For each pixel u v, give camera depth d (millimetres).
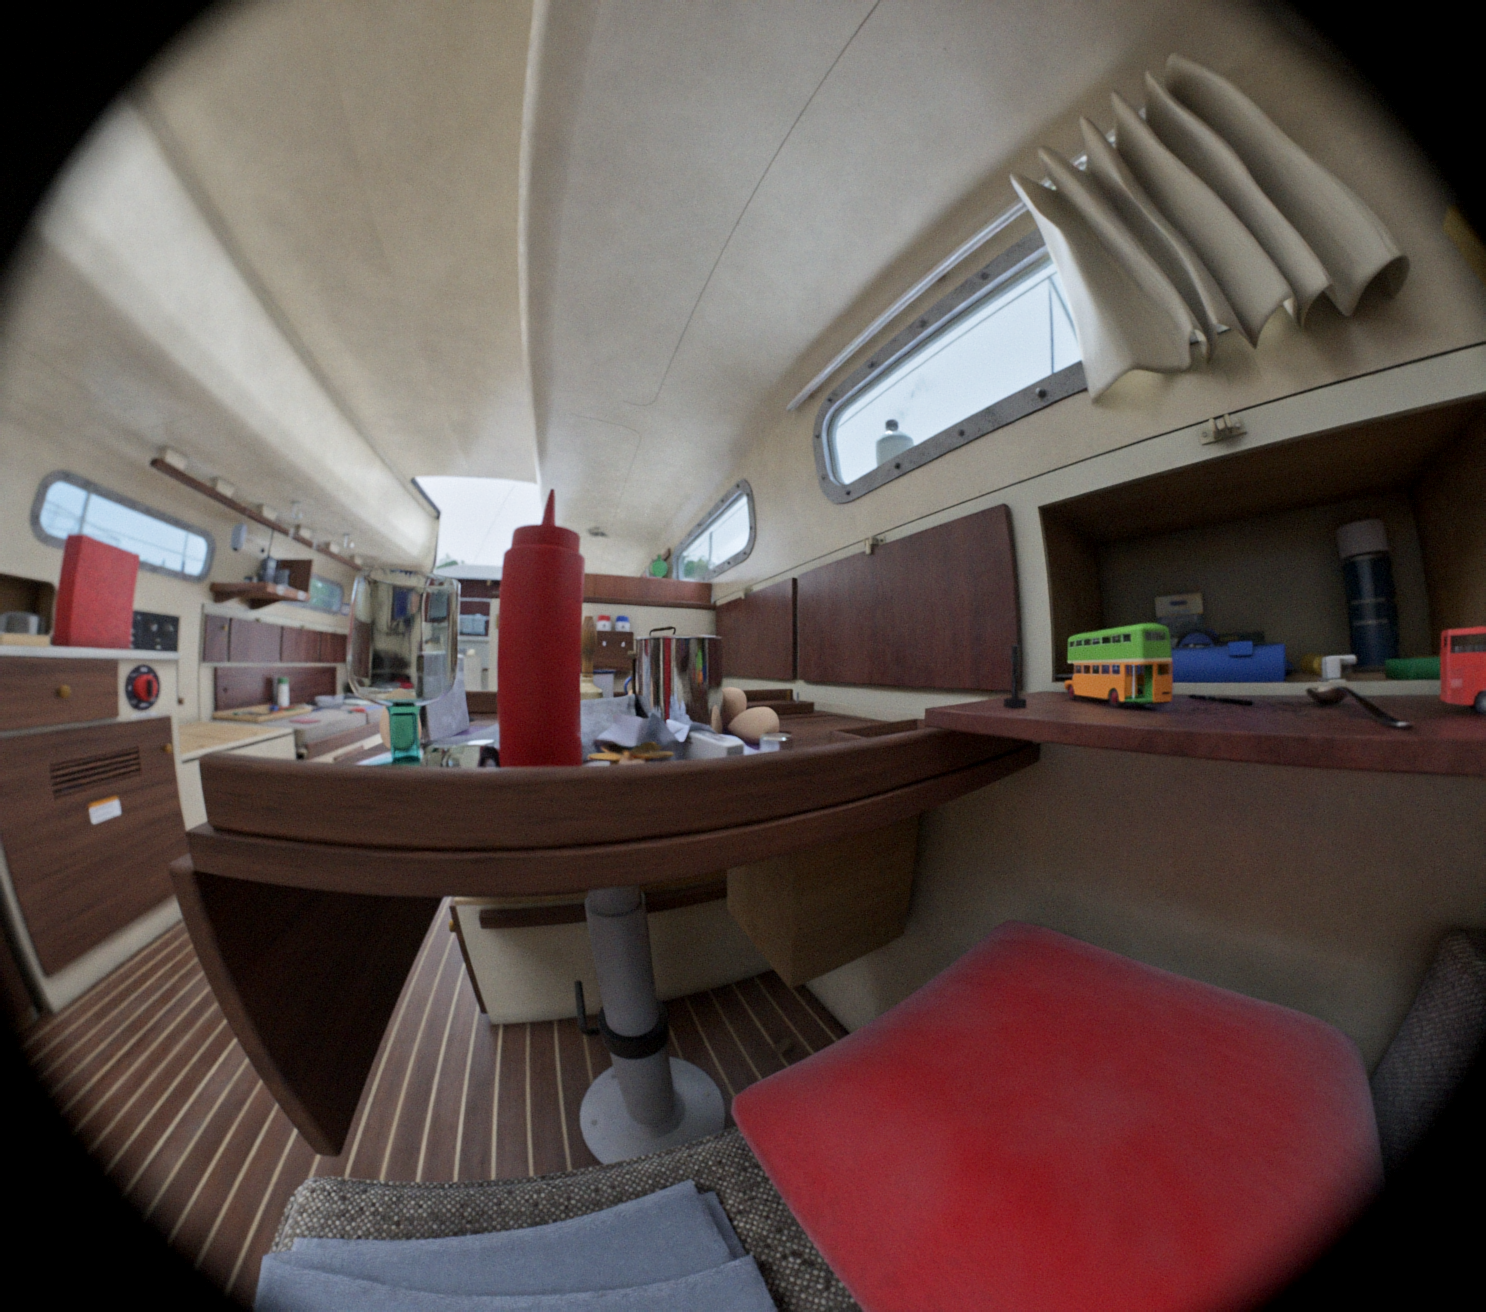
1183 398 195
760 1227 82
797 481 829
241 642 1011
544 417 963
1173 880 200
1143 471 250
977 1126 93
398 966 228
